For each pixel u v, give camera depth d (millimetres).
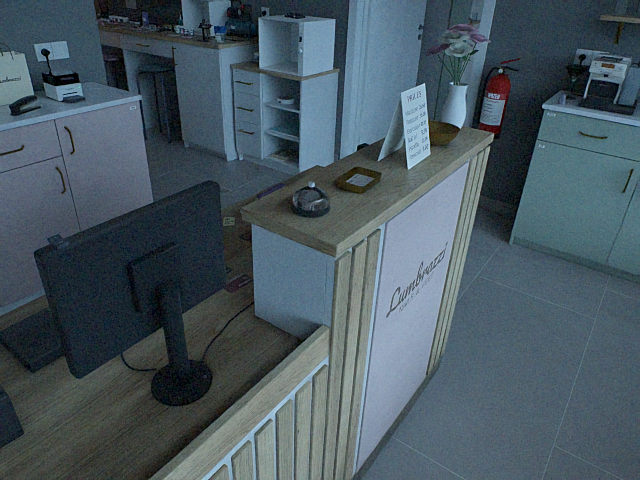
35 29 2327
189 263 921
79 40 2518
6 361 994
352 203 1052
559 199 2699
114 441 840
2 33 2217
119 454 818
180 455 734
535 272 2745
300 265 990
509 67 2905
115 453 820
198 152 4248
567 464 1672
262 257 1054
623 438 1772
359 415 1332
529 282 2654
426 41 4397
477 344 2200
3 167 1994
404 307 1361
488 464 1664
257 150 3913
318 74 3519
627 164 2430
